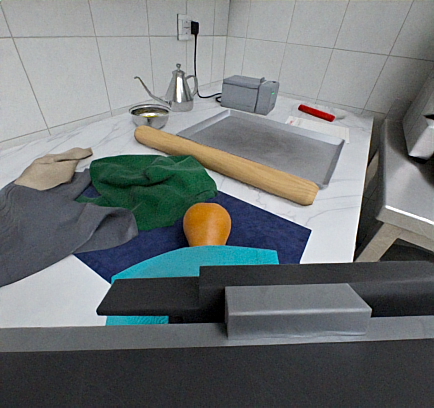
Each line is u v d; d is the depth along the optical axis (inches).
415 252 38.47
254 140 25.78
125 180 15.83
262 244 13.57
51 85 22.40
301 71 40.58
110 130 25.30
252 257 9.11
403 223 17.76
